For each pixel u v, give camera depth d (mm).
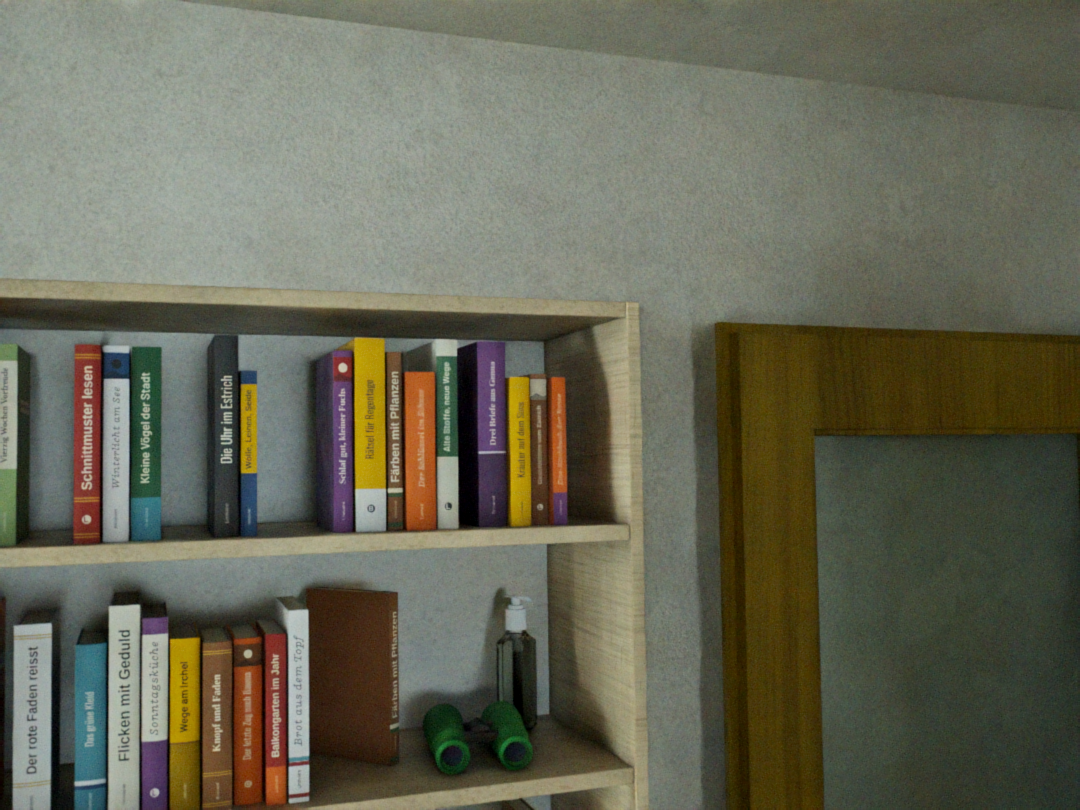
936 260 1934
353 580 1525
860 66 1803
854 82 1881
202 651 1203
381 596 1368
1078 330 2039
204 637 1245
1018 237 2001
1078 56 1771
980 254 1968
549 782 1293
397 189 1600
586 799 1476
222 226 1511
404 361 1566
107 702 1213
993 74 1851
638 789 1329
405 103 1611
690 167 1772
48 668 1152
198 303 1184
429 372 1303
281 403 1503
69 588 1399
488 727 1392
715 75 1797
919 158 1932
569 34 1647
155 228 1481
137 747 1174
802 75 1842
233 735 1217
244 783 1212
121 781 1165
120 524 1176
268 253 1531
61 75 1450
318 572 1509
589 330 1471
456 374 1319
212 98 1516
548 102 1691
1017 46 1723
